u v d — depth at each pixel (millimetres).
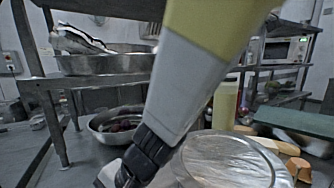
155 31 3114
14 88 2375
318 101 3761
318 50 3622
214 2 73
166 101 135
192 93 111
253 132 740
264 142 554
